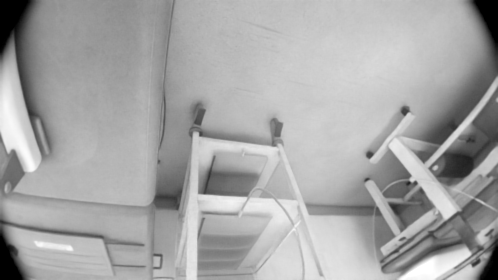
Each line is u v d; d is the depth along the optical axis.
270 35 0.907
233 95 1.063
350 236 1.709
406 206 2.000
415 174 1.138
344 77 1.089
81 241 0.569
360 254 1.605
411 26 0.953
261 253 1.098
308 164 1.484
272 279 1.292
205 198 0.745
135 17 0.270
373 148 1.481
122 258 0.691
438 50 1.052
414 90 1.205
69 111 0.337
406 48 1.025
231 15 0.835
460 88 1.246
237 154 1.024
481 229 1.230
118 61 0.303
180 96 1.025
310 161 1.467
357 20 0.910
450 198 0.971
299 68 1.023
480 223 1.112
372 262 1.579
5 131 0.279
